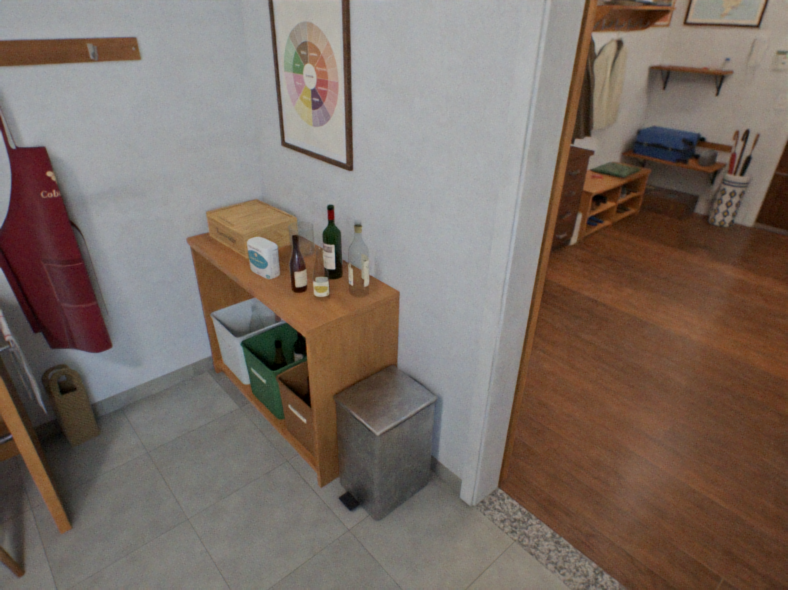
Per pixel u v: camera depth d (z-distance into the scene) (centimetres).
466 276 166.7
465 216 158.4
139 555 185.7
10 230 192.4
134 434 237.1
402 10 150.8
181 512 201.5
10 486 210.8
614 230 463.8
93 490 209.8
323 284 185.1
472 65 138.5
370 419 180.5
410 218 178.4
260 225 222.8
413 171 169.6
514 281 156.1
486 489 207.3
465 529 197.0
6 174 185.7
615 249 427.4
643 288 368.8
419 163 166.2
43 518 198.2
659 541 194.0
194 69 214.4
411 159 168.4
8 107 178.7
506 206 143.8
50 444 231.0
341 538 192.9
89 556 185.0
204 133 227.5
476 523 199.4
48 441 232.5
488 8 129.4
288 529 195.8
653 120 511.8
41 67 180.5
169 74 208.8
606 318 332.4
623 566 185.1
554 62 126.7
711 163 463.8
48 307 209.7
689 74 475.4
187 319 257.9
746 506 208.3
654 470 223.7
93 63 190.2
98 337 211.7
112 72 195.3
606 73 414.7
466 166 151.6
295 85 203.3
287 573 180.7
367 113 177.6
